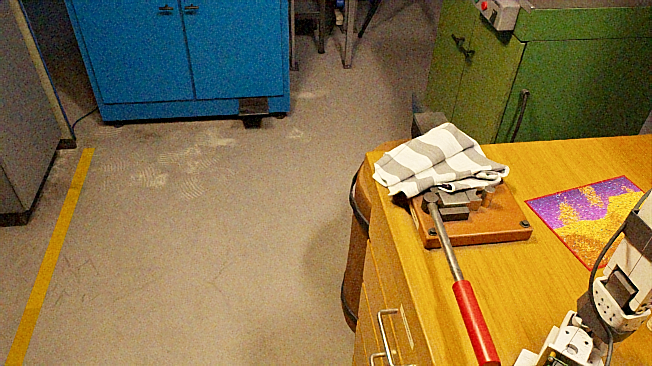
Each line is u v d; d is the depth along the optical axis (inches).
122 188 82.95
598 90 58.41
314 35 128.92
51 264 70.59
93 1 78.09
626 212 30.99
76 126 95.63
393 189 31.56
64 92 104.54
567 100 58.76
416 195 30.24
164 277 69.57
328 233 76.87
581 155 35.39
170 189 83.16
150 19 81.23
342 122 99.60
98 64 85.07
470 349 23.62
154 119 98.23
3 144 67.21
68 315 64.50
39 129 78.48
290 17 108.68
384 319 34.58
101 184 83.52
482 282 26.63
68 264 70.70
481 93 63.11
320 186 84.97
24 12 73.07
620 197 32.03
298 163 89.43
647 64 56.90
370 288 38.74
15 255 71.59
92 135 93.65
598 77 57.15
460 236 27.94
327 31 130.98
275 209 80.43
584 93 58.42
